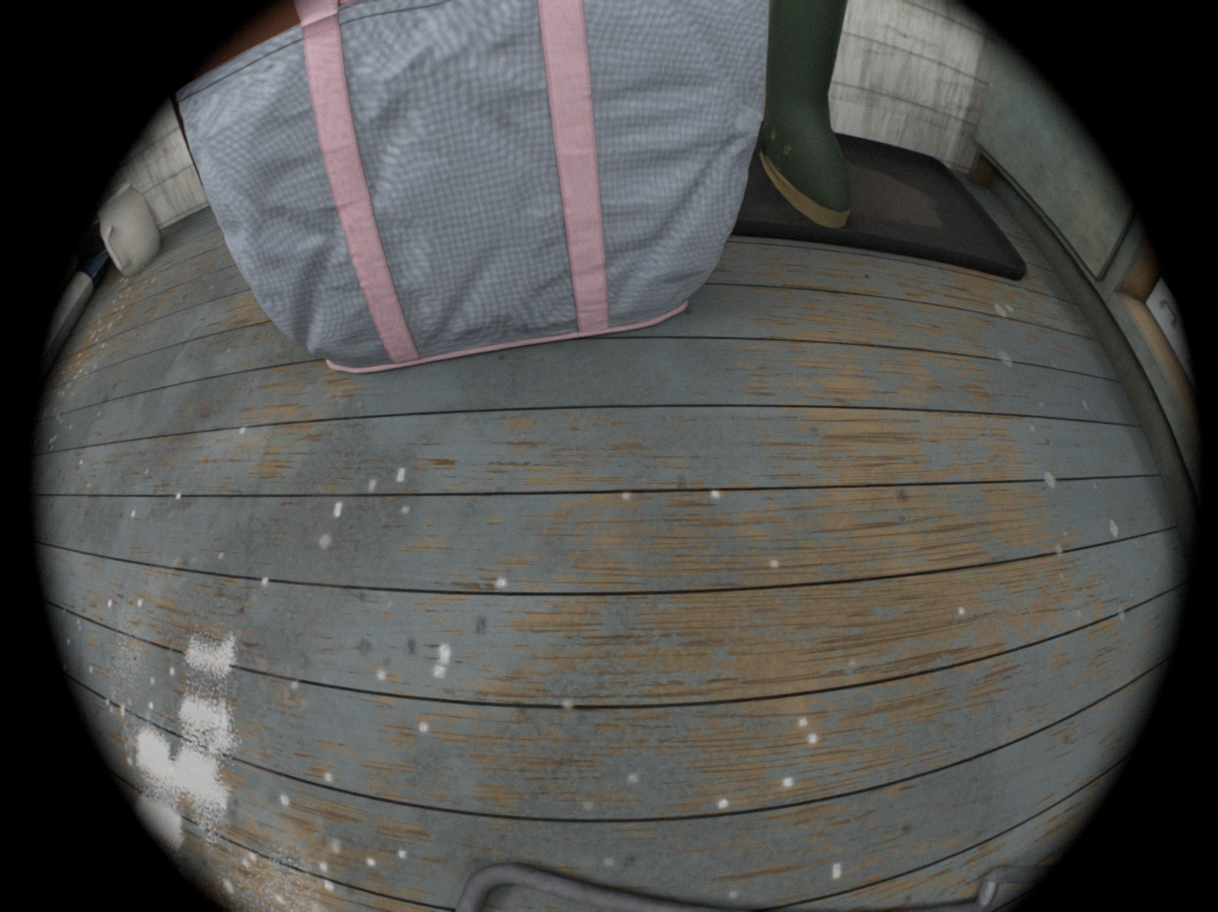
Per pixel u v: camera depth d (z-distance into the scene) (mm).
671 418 468
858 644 366
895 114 723
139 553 398
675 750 334
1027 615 364
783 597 387
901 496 427
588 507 427
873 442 455
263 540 410
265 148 269
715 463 445
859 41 600
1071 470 438
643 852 296
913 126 736
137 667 335
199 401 498
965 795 293
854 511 421
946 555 398
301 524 419
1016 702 326
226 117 239
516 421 468
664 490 433
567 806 314
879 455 448
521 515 424
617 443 456
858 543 407
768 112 630
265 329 551
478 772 324
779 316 534
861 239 589
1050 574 381
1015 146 557
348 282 396
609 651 370
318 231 351
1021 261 600
